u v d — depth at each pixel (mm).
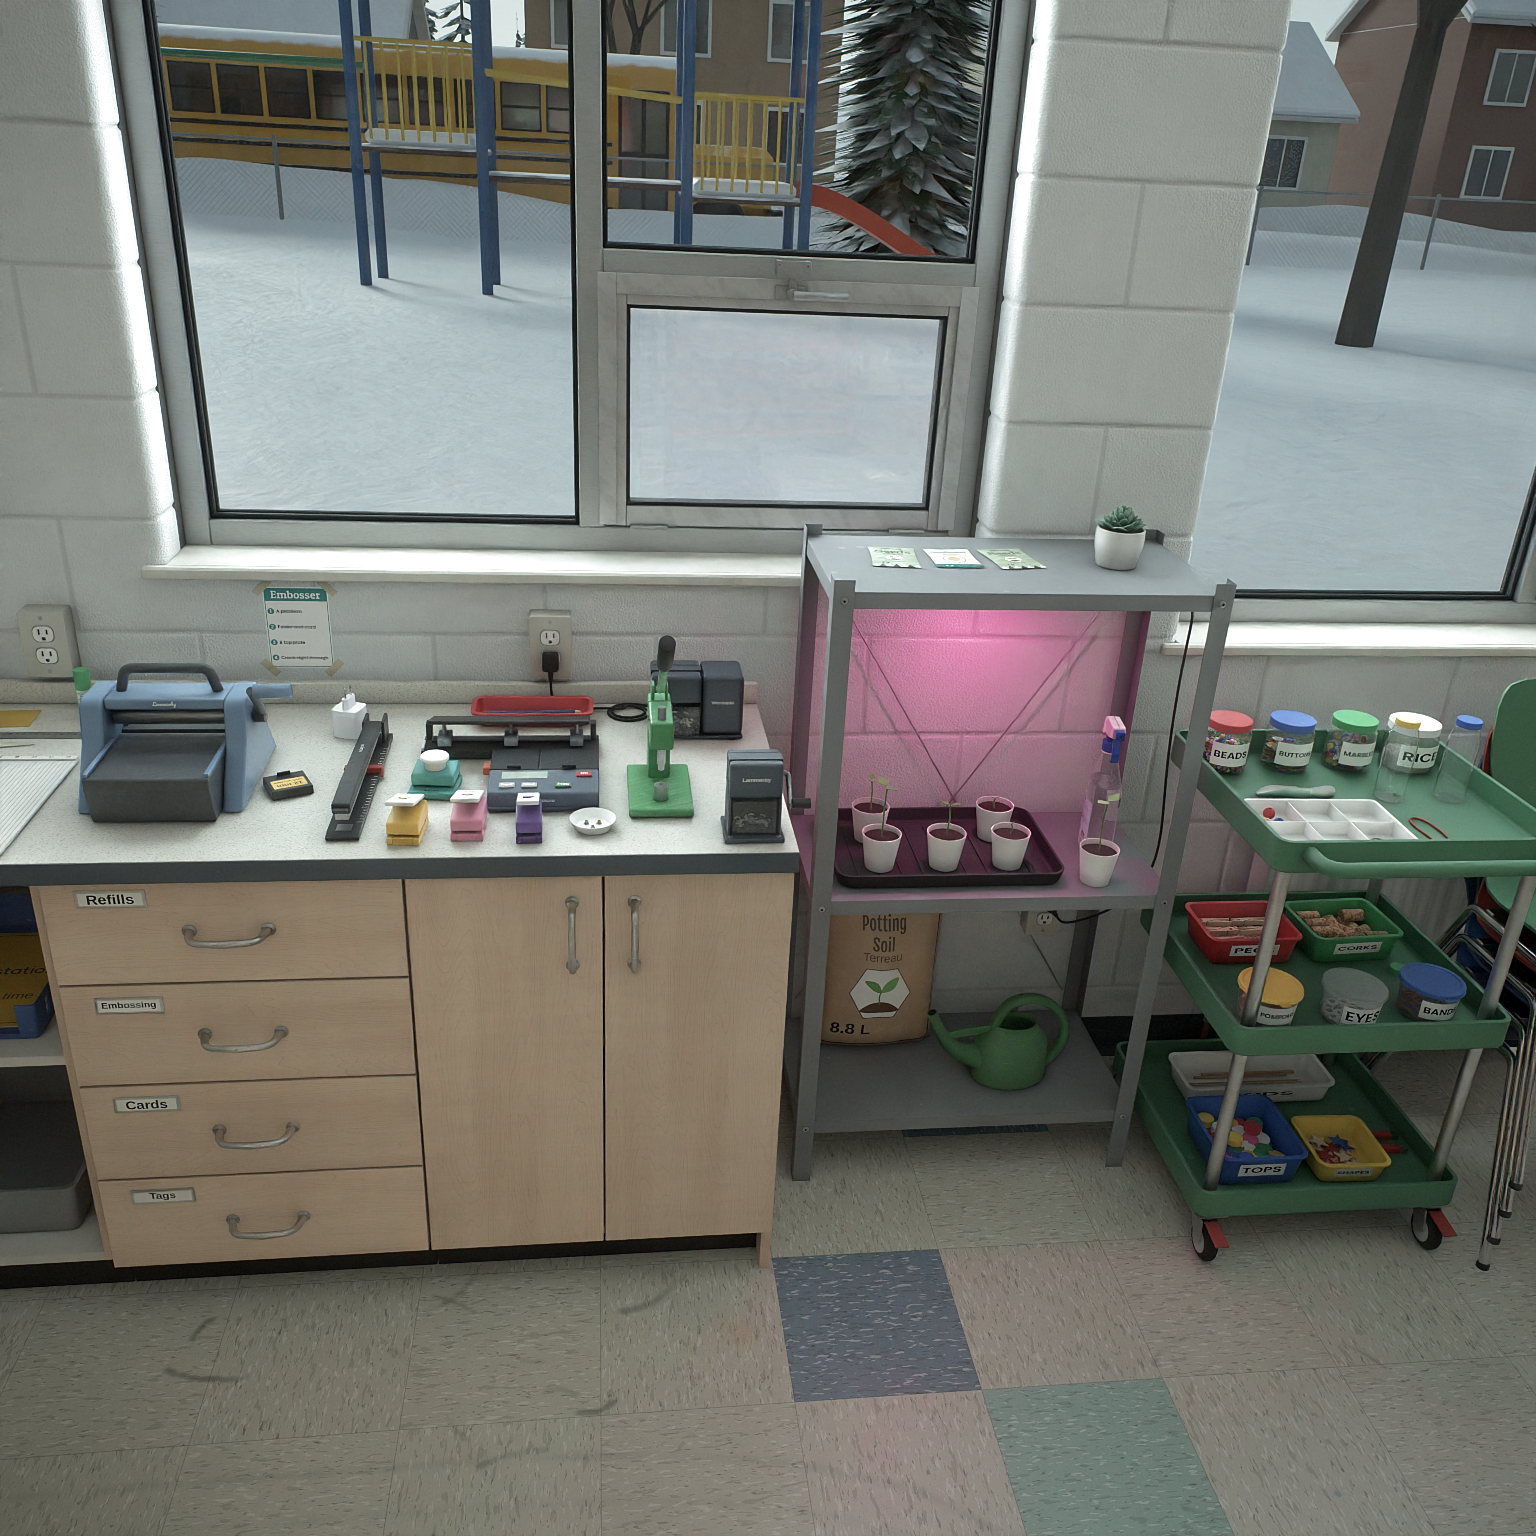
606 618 2459
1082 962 2884
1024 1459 2076
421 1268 2362
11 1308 2245
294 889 1954
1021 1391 2189
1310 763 2511
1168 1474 2065
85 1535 1897
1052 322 2332
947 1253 2454
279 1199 2184
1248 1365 2260
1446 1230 2460
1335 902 2644
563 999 2089
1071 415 2404
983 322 2445
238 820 2008
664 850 1987
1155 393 2406
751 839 2016
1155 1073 2790
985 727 2645
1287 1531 1990
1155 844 2807
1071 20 2138
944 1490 2021
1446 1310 2393
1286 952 2524
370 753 2130
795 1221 2507
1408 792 2414
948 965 2873
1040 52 2190
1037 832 2578
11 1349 2172
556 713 2360
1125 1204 2592
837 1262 2421
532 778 2102
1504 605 2816
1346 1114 2700
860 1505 1992
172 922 1953
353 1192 2196
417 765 2122
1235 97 2215
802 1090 2514
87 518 2281
